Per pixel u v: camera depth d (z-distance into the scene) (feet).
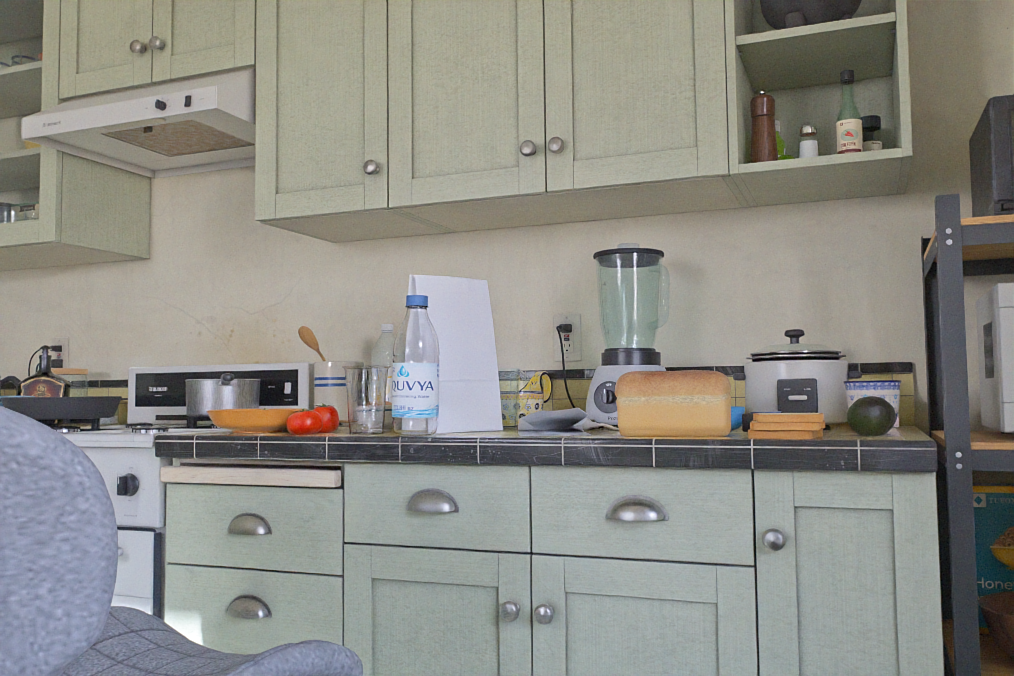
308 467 5.965
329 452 5.414
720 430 4.830
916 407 6.185
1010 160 4.889
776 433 4.623
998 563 5.582
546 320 7.223
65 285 9.180
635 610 4.813
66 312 9.152
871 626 4.381
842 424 6.314
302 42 6.936
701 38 5.756
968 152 6.154
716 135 5.686
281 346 8.155
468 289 6.131
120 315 8.883
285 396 7.722
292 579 5.592
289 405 7.703
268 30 7.030
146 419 8.280
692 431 4.870
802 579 4.510
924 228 6.230
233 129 7.465
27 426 3.167
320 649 4.287
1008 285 4.783
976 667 4.613
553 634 4.947
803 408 5.486
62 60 7.835
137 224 8.634
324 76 6.843
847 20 5.456
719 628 4.621
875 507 4.380
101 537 3.275
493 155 6.282
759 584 4.560
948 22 6.246
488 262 7.440
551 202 6.414
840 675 4.420
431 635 5.248
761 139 5.816
